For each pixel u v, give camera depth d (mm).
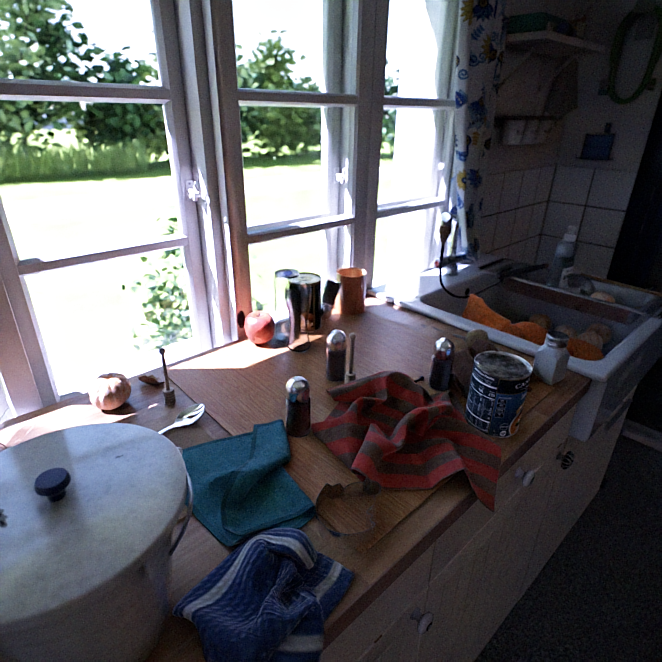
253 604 472
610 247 1902
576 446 1069
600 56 1747
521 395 697
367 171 1152
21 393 795
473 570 813
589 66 1782
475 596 886
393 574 531
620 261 1880
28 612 297
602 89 1707
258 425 742
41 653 341
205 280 1033
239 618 458
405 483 626
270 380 872
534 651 1214
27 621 296
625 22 1606
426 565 634
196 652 436
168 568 423
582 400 934
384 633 610
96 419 761
